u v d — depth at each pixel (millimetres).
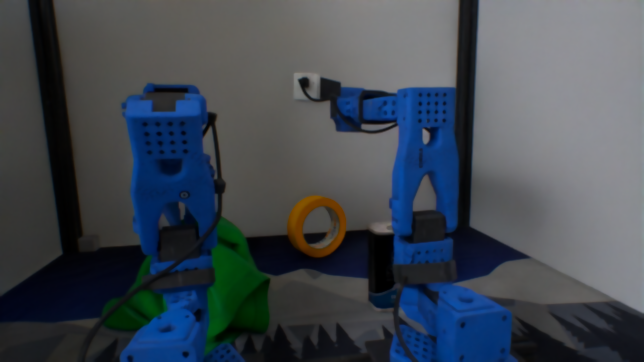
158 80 818
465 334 325
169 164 335
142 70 810
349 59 872
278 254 779
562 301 562
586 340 466
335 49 864
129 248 837
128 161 833
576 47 611
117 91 809
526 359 422
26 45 725
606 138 566
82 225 838
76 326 522
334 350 455
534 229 724
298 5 838
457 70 908
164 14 800
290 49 849
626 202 541
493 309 332
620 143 545
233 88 843
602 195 577
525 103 732
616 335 475
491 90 835
